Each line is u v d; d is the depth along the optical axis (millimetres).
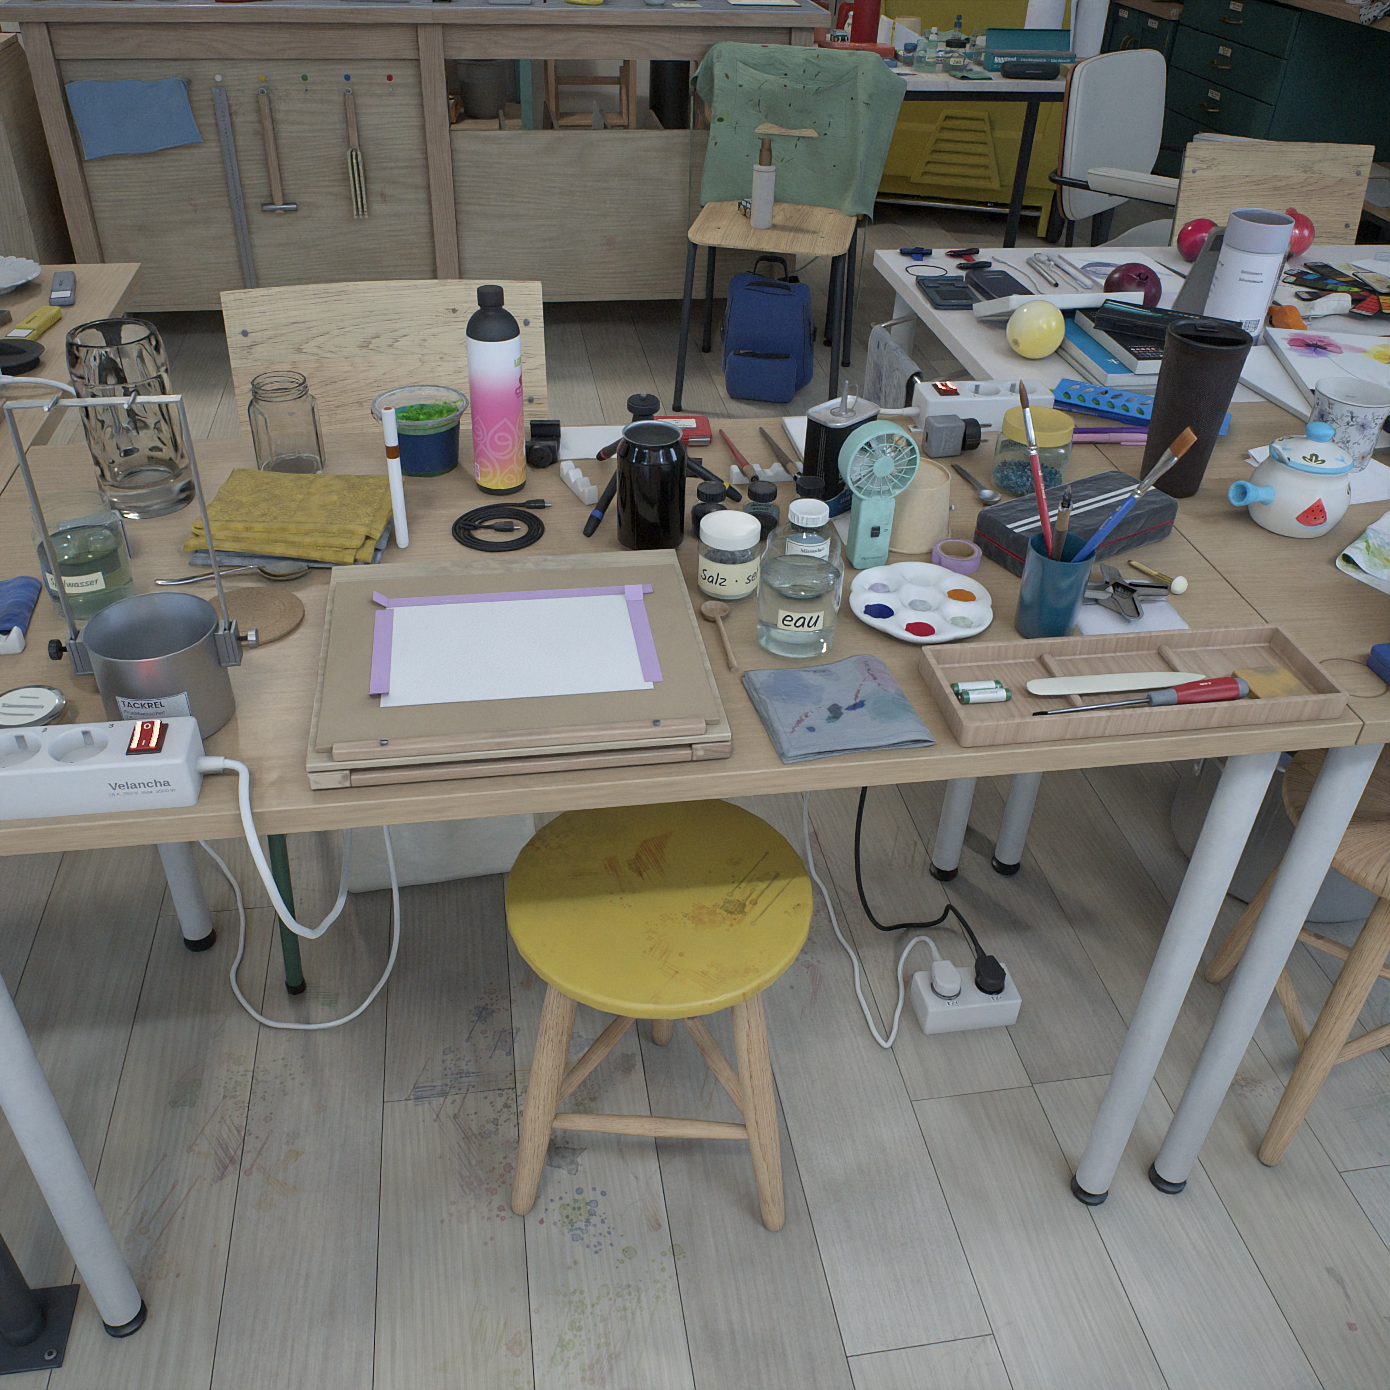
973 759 991
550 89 5057
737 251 3581
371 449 1394
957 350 1741
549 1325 1350
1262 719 1027
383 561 1197
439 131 3233
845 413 1255
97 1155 1495
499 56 3171
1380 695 1071
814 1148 1538
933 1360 1332
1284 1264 1433
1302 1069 1466
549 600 1087
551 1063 1312
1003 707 1031
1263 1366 1337
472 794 930
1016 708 1030
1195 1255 1439
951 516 1311
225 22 3029
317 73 3144
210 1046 1630
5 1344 1305
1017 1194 1496
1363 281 1960
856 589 1152
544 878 1270
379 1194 1469
